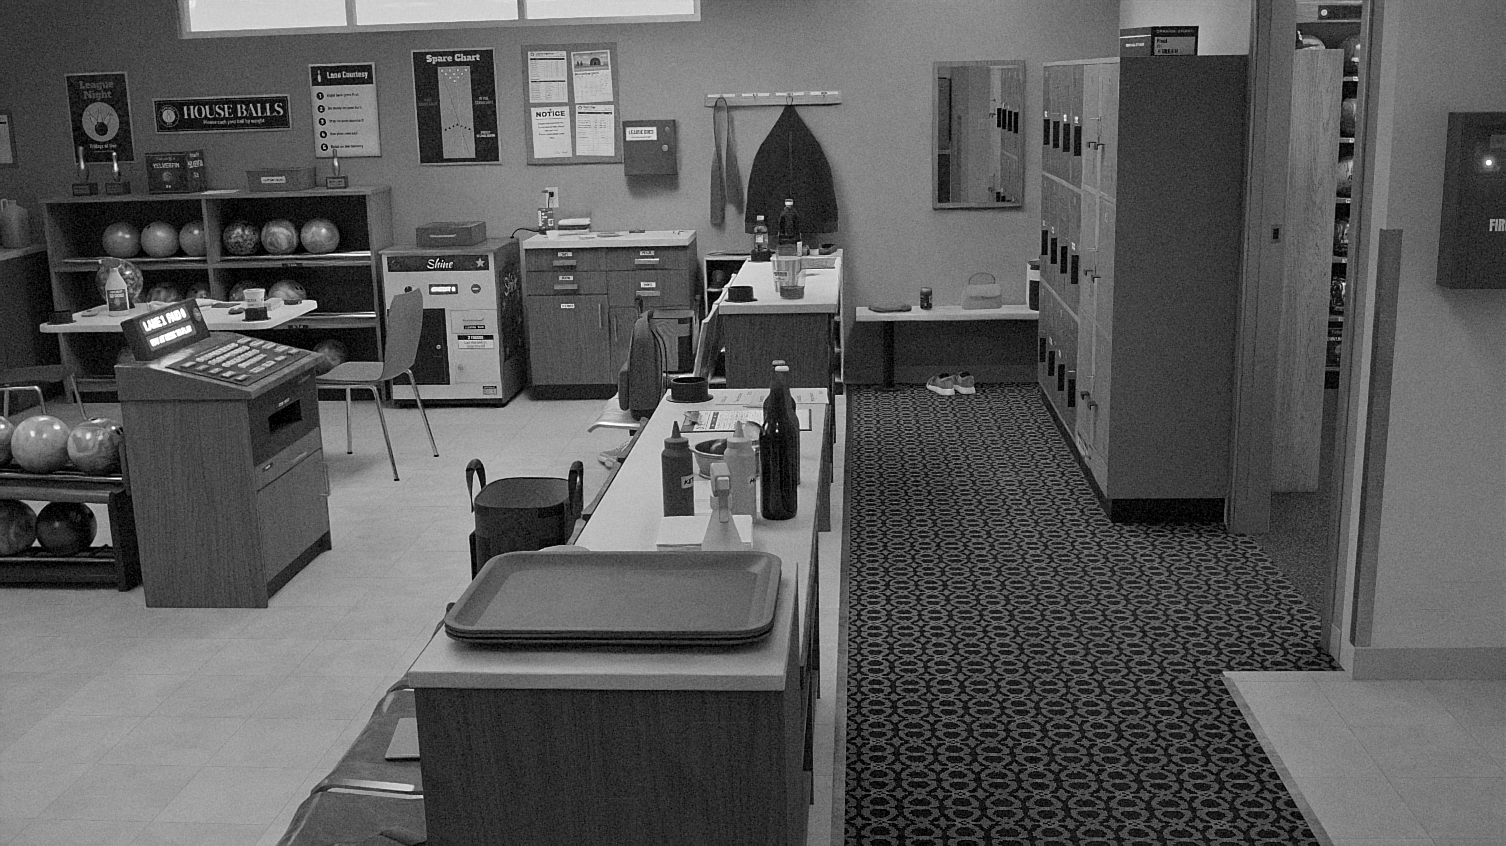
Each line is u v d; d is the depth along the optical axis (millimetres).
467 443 7336
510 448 7214
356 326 8283
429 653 1787
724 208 8347
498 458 7027
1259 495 5570
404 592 5193
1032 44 8018
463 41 8236
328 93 8345
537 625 1829
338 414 8065
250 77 8368
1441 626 4188
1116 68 5445
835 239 8342
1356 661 4226
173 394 4893
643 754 1741
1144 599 4939
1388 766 3706
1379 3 3962
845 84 8140
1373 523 4132
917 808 3571
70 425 7966
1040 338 7616
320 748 3973
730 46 8138
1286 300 5955
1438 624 4187
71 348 8519
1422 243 3946
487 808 1772
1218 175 5445
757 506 2940
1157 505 5753
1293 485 6129
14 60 8443
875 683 4316
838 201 8292
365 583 5297
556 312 8110
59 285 8390
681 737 1732
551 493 4054
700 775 1742
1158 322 5586
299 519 5364
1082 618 4784
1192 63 5359
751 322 5599
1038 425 7409
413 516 6112
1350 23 7851
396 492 6481
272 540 5113
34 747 4007
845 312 8434
